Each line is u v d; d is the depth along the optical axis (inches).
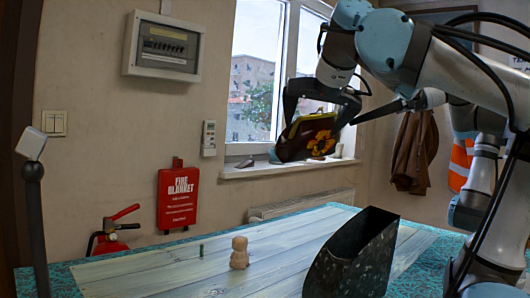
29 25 29.38
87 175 37.25
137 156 42.35
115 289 22.30
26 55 29.70
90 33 35.36
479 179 28.18
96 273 24.16
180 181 45.63
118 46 38.39
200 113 49.48
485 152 28.53
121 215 37.01
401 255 33.25
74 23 33.65
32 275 21.53
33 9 29.37
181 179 45.69
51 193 33.88
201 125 49.88
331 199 71.66
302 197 68.32
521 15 64.85
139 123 42.08
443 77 10.81
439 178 82.54
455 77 10.52
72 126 35.25
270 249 33.99
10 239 33.56
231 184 55.86
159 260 28.60
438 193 82.64
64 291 20.51
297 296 24.43
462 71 10.31
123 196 41.25
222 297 23.47
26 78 30.07
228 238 36.24
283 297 24.17
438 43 10.66
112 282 23.25
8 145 32.99
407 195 89.35
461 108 23.88
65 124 34.26
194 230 50.84
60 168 34.56
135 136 41.84
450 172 77.11
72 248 36.13
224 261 30.08
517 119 9.85
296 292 25.08
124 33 38.52
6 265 35.17
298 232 39.98
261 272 28.40
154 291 23.03
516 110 9.64
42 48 31.31
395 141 92.28
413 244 36.59
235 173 53.92
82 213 37.02
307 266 30.22
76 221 36.45
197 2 46.34
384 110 23.69
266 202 63.18
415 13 85.43
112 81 38.48
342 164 80.44
